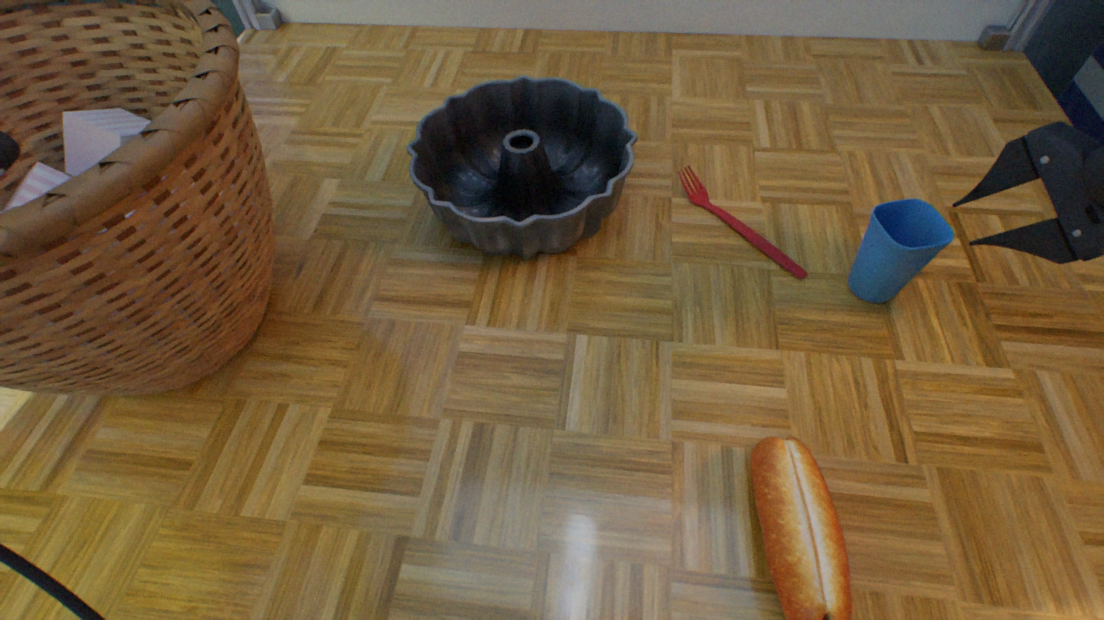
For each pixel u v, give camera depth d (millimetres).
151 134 364
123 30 537
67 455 539
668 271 649
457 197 721
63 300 373
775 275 640
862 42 922
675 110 830
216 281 466
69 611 458
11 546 491
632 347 590
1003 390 546
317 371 585
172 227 404
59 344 399
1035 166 475
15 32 523
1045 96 820
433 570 467
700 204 707
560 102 731
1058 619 431
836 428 529
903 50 904
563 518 489
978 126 785
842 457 512
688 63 903
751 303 618
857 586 449
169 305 436
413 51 953
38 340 384
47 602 463
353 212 725
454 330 610
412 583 462
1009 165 498
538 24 976
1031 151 473
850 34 928
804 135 786
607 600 450
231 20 2829
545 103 734
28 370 412
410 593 458
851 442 520
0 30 518
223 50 425
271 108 869
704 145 780
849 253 656
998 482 494
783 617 438
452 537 482
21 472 531
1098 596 440
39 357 399
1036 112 798
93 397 576
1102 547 460
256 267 524
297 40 988
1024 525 472
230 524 495
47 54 543
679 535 477
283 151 805
